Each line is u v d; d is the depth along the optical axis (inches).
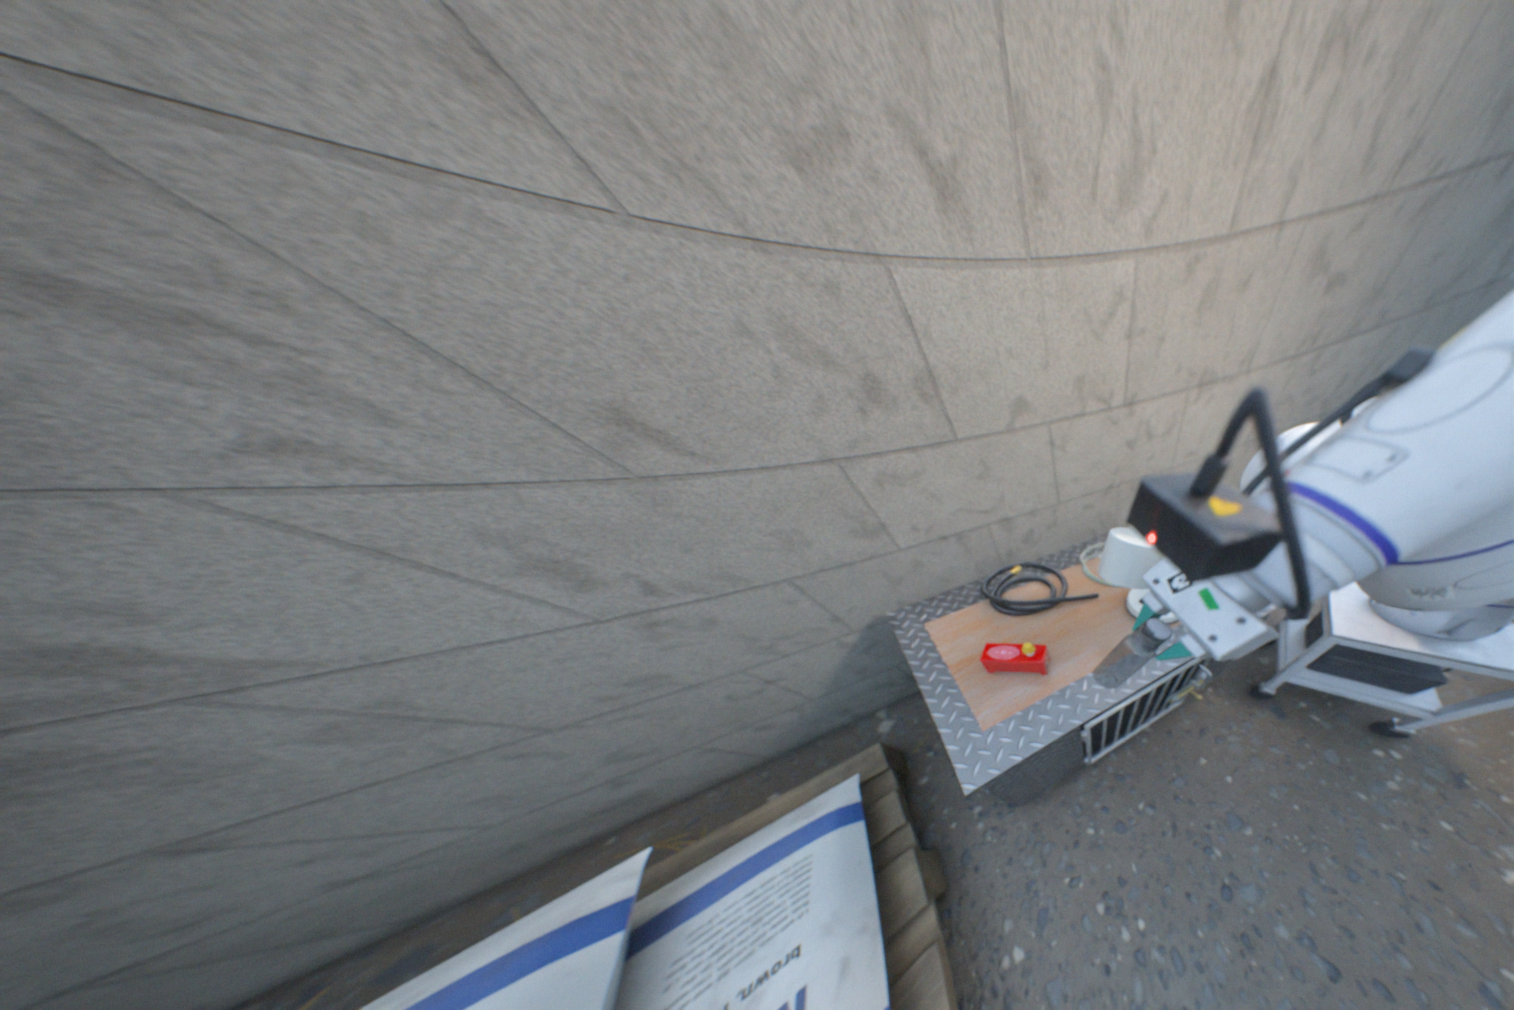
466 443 18.51
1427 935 31.11
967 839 35.29
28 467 17.09
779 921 24.97
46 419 16.61
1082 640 29.22
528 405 18.29
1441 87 31.52
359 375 17.05
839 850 28.02
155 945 29.59
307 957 34.51
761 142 17.03
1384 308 43.75
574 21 15.22
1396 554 7.61
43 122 14.39
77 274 15.39
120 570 18.82
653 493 21.27
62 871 25.26
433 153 15.38
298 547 19.35
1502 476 6.60
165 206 15.07
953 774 39.73
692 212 17.08
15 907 25.76
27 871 24.82
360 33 14.56
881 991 24.43
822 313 19.66
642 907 28.17
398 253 15.98
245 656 21.28
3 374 16.07
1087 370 28.30
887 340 21.27
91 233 15.12
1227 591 9.05
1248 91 24.58
